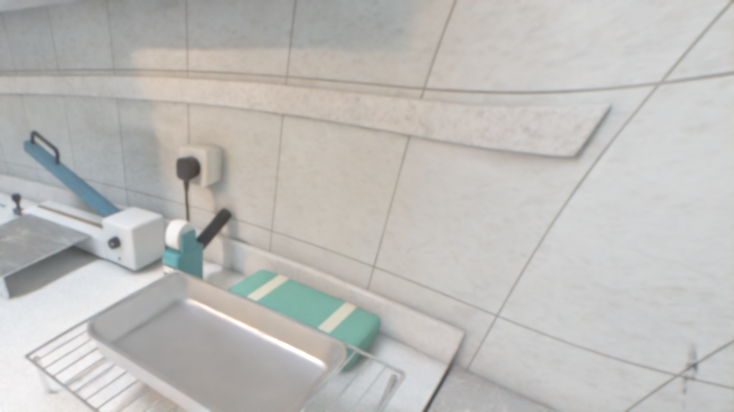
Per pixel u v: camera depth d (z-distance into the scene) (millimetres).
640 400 466
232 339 549
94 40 724
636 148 370
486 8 383
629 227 397
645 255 401
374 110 485
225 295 561
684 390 438
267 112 594
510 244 473
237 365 512
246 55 560
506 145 417
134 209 820
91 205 836
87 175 981
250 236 764
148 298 575
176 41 619
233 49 567
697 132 350
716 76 335
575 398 512
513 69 391
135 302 560
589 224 414
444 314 587
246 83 577
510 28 380
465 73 415
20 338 690
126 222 771
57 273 845
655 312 418
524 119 397
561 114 380
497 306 524
